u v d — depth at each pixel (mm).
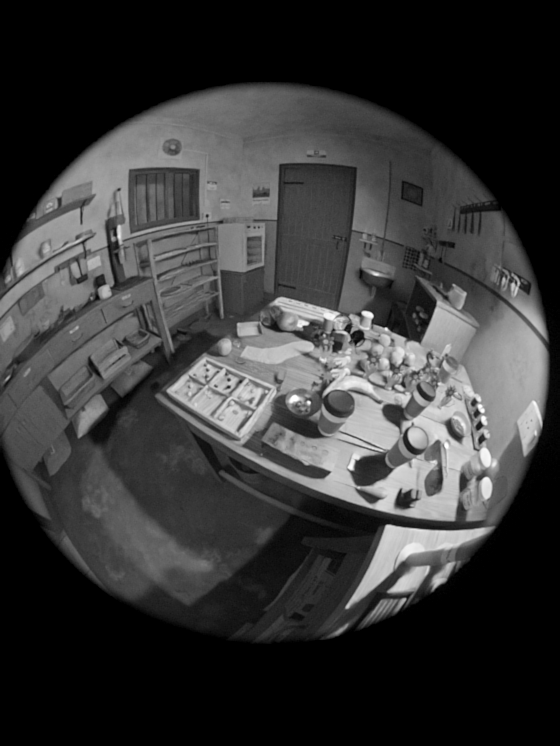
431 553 94
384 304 2100
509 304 261
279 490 971
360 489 298
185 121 617
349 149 1052
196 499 888
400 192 1156
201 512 831
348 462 356
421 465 322
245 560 630
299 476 338
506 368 285
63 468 734
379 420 433
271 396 476
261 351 616
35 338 641
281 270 2558
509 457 152
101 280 994
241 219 1869
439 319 647
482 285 461
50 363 633
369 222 1604
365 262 1925
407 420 426
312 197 1724
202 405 454
